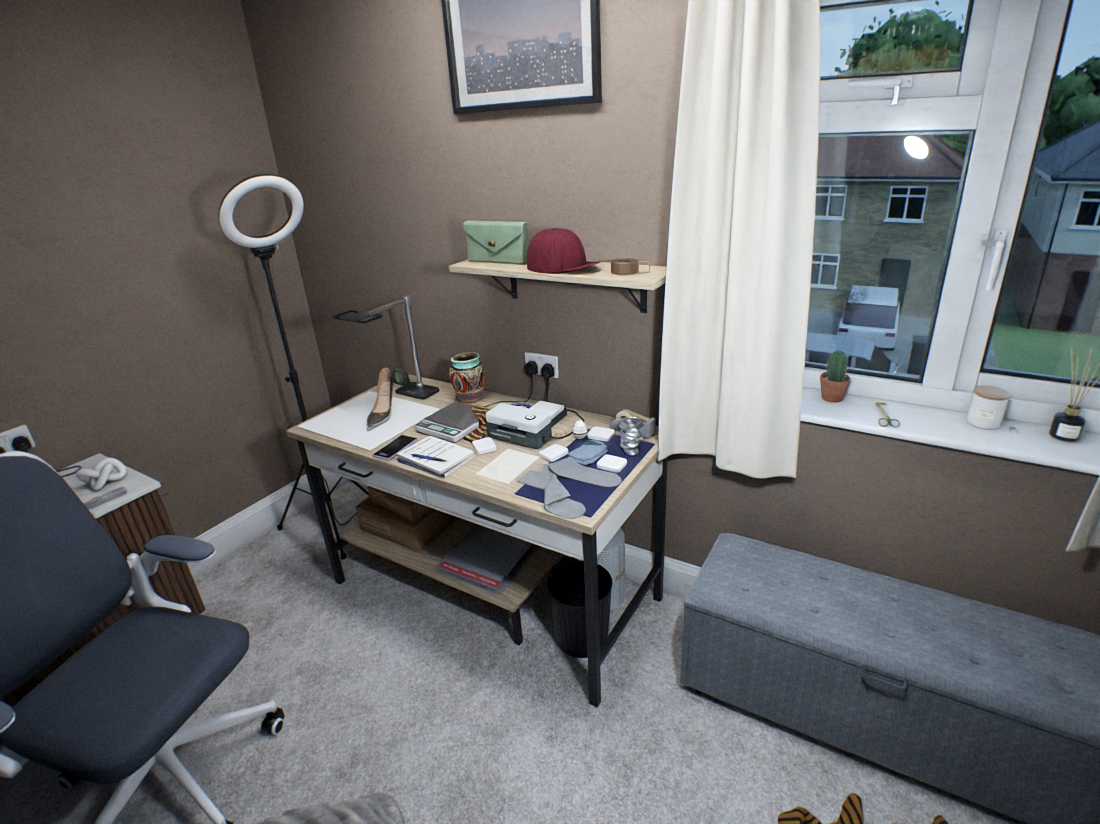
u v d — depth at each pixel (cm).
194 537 259.4
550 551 235.2
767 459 181.5
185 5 218.5
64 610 156.1
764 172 153.6
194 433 251.6
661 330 196.5
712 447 197.7
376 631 227.7
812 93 142.1
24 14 179.6
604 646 192.9
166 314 233.4
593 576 169.8
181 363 241.9
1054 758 137.3
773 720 178.8
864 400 185.5
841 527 190.4
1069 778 137.2
